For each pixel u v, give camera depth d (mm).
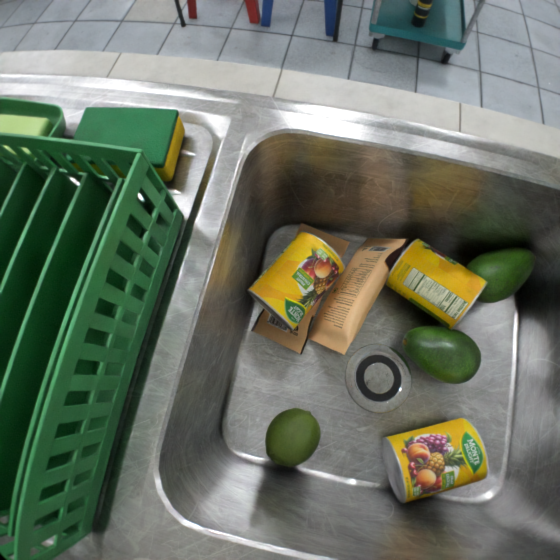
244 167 338
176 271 298
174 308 287
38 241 264
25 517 160
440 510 366
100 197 286
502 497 390
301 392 448
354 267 465
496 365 454
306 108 344
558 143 337
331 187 414
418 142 333
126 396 272
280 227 513
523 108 1398
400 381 450
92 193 274
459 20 1386
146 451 254
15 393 226
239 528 252
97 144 223
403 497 358
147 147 302
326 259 399
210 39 1526
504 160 327
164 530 237
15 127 332
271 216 472
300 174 403
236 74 365
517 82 1445
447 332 414
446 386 447
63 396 187
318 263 396
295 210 480
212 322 330
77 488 215
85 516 228
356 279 446
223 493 310
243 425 437
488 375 450
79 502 242
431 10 1403
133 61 375
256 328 464
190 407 311
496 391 444
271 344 467
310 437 380
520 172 323
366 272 442
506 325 470
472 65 1471
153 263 274
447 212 407
